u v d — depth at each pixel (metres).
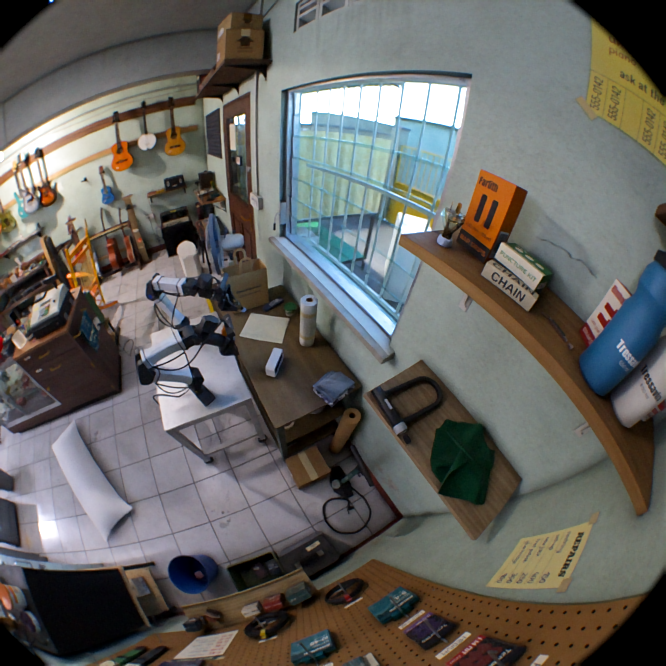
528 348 0.237
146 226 3.082
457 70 0.245
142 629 0.368
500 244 0.293
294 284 1.506
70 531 0.814
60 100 0.479
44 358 1.063
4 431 1.068
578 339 0.234
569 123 0.136
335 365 1.249
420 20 0.189
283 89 0.771
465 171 0.393
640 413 0.097
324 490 1.442
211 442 1.608
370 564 0.709
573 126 0.133
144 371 0.782
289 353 1.283
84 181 1.972
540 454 0.404
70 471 1.069
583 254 0.239
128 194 2.563
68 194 1.916
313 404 1.093
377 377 1.035
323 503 1.379
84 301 1.444
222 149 1.971
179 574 0.819
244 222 2.065
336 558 0.932
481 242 0.331
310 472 1.345
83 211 2.251
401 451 1.040
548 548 0.183
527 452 0.444
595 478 0.212
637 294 0.098
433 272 0.601
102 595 0.350
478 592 0.220
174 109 2.035
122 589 0.495
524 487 0.451
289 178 1.171
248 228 2.010
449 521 0.705
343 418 1.199
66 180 1.759
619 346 0.126
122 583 0.532
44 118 0.485
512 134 0.253
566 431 0.333
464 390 0.624
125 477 1.290
